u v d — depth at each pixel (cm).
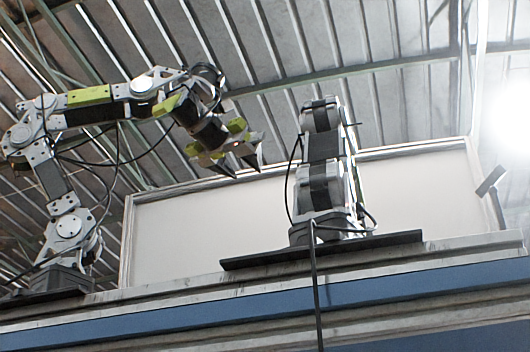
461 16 277.8
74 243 76.3
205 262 174.3
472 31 298.2
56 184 79.8
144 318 60.2
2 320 66.1
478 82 283.7
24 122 84.1
